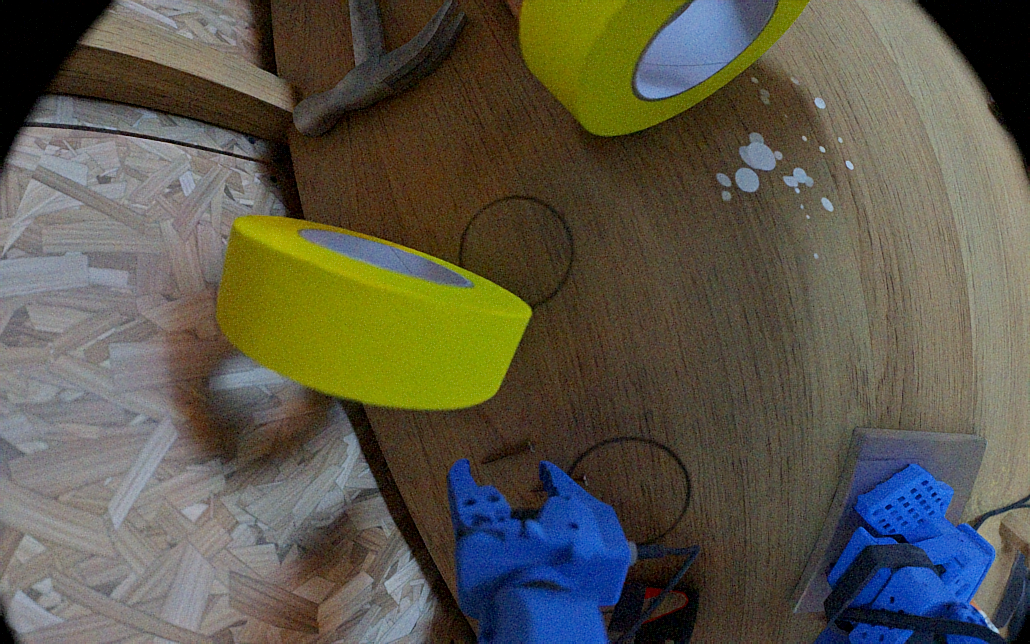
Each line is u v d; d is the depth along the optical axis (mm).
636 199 179
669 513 219
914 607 82
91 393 95
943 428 150
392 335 101
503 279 209
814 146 140
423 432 247
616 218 185
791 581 207
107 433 100
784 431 188
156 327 133
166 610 101
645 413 208
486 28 167
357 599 215
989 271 111
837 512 177
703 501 211
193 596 116
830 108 129
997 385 124
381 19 176
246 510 164
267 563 164
